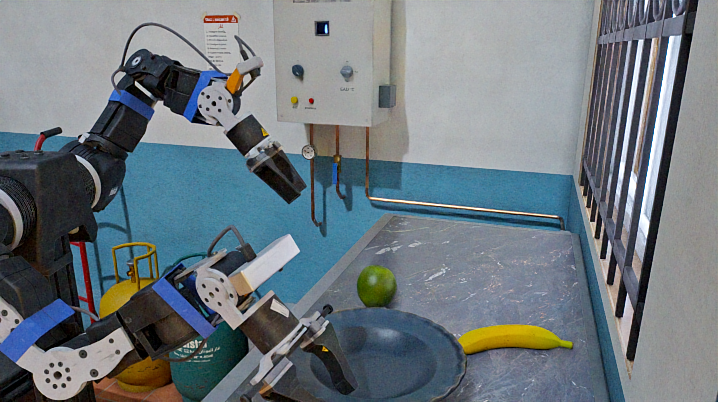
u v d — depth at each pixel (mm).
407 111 1828
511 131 1737
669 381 447
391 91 1701
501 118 1736
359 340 774
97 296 2558
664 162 562
